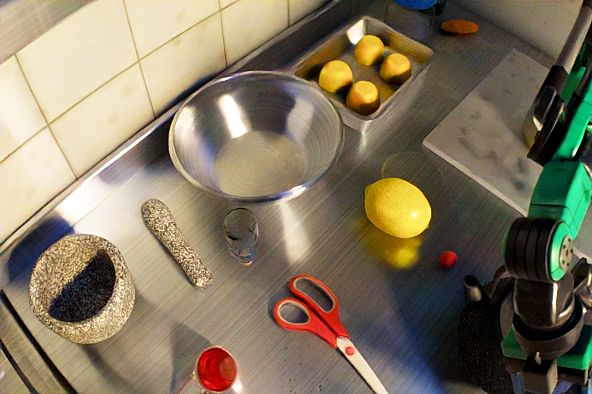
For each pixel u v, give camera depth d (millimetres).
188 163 675
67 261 568
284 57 856
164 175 722
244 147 748
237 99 746
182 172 618
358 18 878
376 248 654
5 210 567
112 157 666
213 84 713
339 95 816
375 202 629
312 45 898
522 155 731
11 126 508
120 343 573
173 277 628
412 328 589
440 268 636
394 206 615
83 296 583
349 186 712
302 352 572
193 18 651
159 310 601
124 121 664
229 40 741
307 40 881
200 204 693
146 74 645
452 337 580
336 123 674
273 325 592
